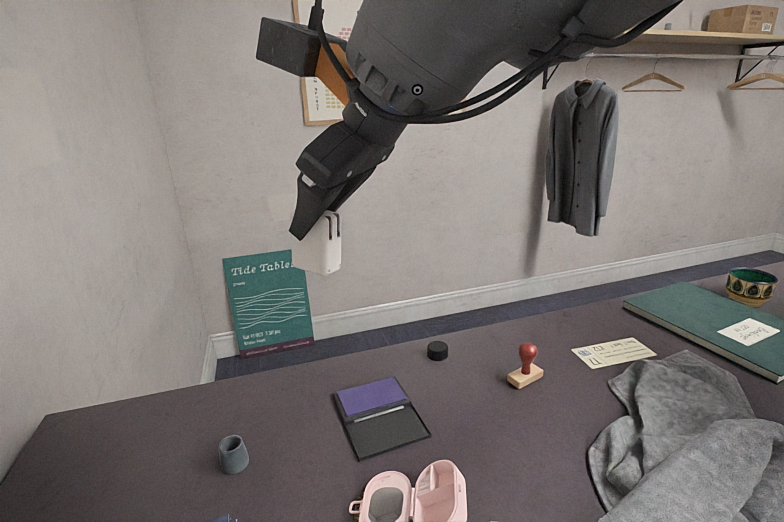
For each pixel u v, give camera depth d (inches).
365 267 96.35
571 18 10.34
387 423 24.45
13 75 29.32
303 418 25.17
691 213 122.76
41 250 30.09
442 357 30.00
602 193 83.41
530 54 11.60
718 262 131.61
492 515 18.88
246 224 84.83
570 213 96.31
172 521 19.06
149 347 50.90
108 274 41.78
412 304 102.94
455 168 94.50
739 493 17.54
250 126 78.69
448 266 103.11
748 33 93.06
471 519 18.75
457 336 33.05
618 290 116.17
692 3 98.10
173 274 68.19
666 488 17.85
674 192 117.67
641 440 20.99
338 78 13.22
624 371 27.26
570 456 21.78
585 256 115.70
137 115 60.22
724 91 110.52
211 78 73.97
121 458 22.61
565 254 113.22
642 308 34.52
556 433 23.30
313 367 29.93
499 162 97.34
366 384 27.24
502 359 29.99
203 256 84.44
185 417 25.52
